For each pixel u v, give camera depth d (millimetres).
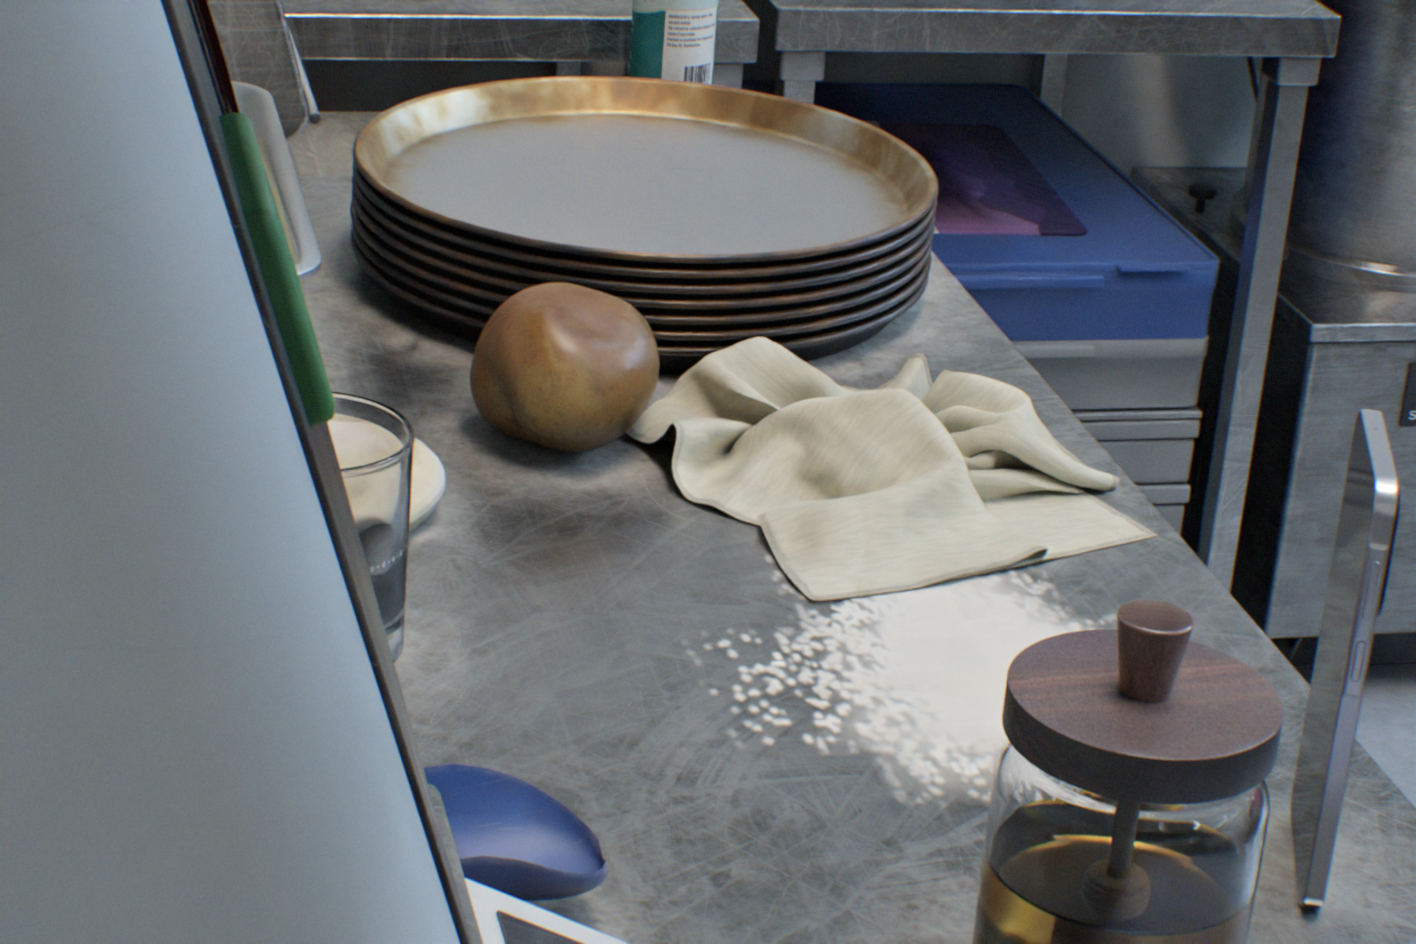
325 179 1684
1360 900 1023
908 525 1261
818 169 1605
